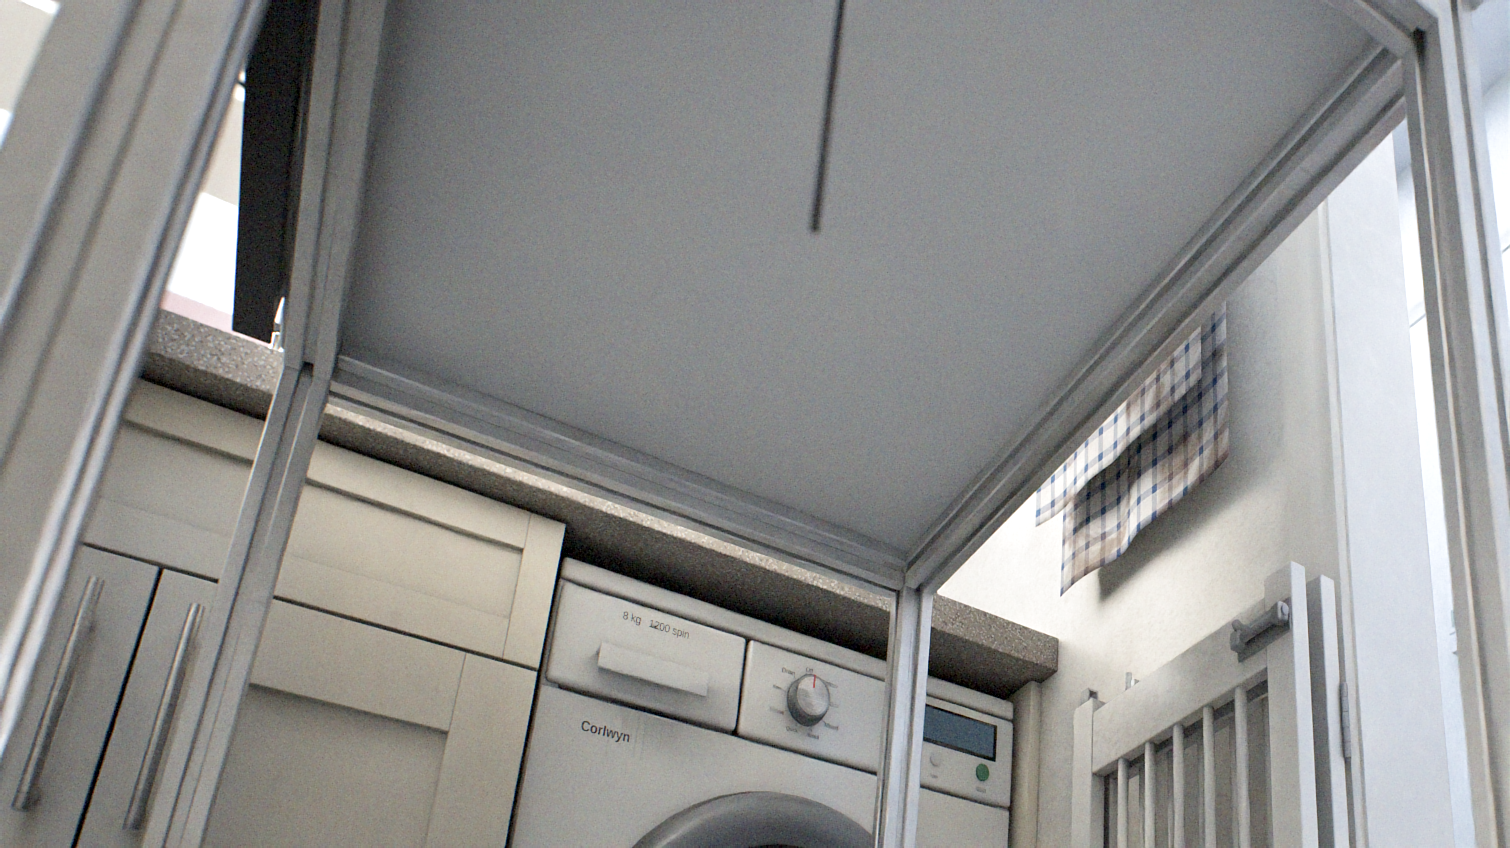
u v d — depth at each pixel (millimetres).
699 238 1032
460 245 1039
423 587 1284
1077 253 1046
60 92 333
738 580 1495
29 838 1038
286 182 944
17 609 297
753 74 900
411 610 1264
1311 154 908
